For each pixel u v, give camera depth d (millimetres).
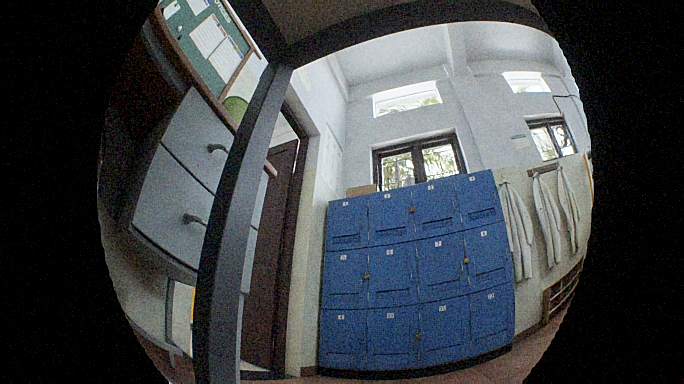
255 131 312
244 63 1320
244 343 1517
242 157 282
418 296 1558
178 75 388
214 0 970
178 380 344
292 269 1817
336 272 1903
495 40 2579
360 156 2999
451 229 1702
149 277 565
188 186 401
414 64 3292
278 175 2302
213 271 208
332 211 2217
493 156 2202
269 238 1952
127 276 431
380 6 363
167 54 336
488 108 2514
